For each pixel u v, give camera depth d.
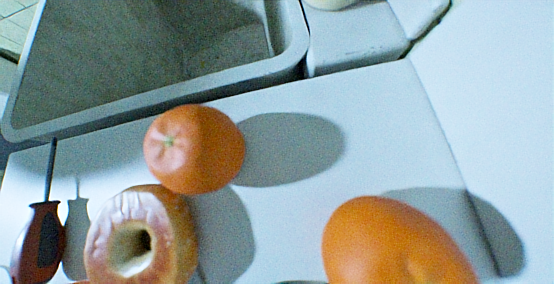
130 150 0.135
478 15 0.070
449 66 0.087
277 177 0.110
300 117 0.117
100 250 0.089
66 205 0.134
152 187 0.098
